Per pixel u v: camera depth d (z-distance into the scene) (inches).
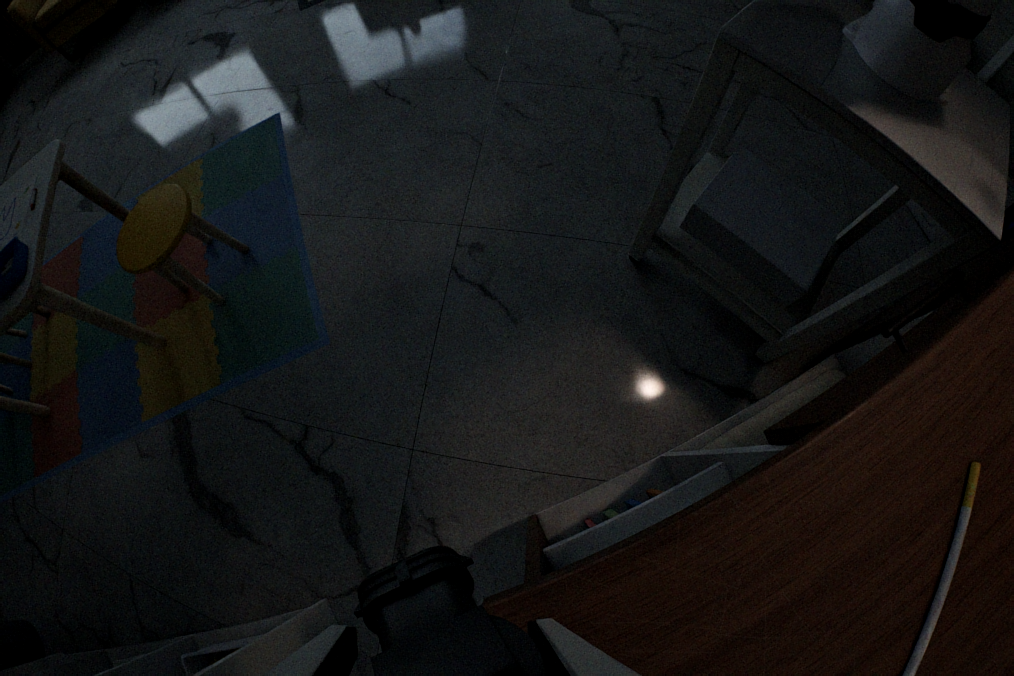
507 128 48.21
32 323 46.28
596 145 46.58
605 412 37.47
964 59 12.11
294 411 39.47
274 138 51.05
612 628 8.38
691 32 52.93
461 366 39.73
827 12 17.21
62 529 36.42
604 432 36.93
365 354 40.76
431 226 44.61
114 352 43.10
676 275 40.98
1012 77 28.25
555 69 51.17
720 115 47.28
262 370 40.93
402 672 2.16
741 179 32.83
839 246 34.55
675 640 8.13
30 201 27.22
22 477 38.59
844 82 15.29
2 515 37.13
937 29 11.51
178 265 36.36
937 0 10.62
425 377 39.64
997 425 8.57
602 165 45.62
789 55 15.91
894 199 26.36
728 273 34.46
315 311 42.43
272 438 38.76
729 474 19.87
